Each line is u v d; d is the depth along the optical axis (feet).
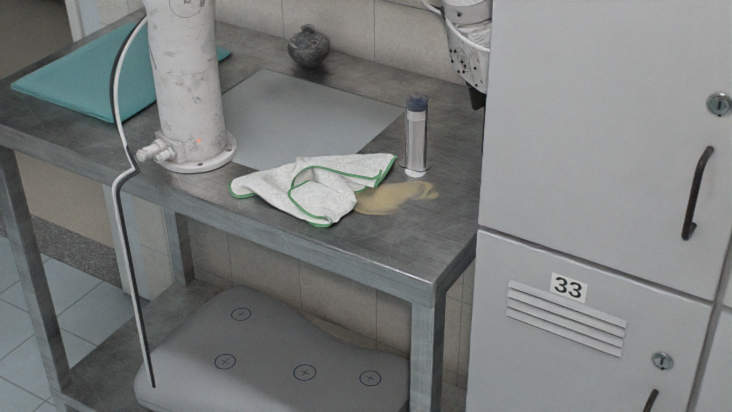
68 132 5.093
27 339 8.038
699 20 3.051
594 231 3.670
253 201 4.548
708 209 3.367
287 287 7.249
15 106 5.332
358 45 5.741
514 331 4.153
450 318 6.486
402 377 6.236
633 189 3.487
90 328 8.135
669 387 3.855
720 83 3.117
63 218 9.448
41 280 6.147
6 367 7.765
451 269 4.184
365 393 6.079
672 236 3.498
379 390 6.107
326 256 4.305
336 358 6.354
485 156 3.766
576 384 4.115
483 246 4.004
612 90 3.334
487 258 4.026
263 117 5.198
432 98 5.351
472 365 4.399
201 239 7.519
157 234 7.799
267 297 6.915
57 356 6.490
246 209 4.494
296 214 4.421
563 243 3.776
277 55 5.813
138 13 6.346
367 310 6.895
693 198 3.234
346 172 4.622
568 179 3.614
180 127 4.661
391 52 5.637
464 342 6.530
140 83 5.473
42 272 6.134
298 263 7.041
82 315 8.271
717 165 3.266
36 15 13.452
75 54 5.774
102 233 9.238
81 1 6.929
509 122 3.627
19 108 5.312
